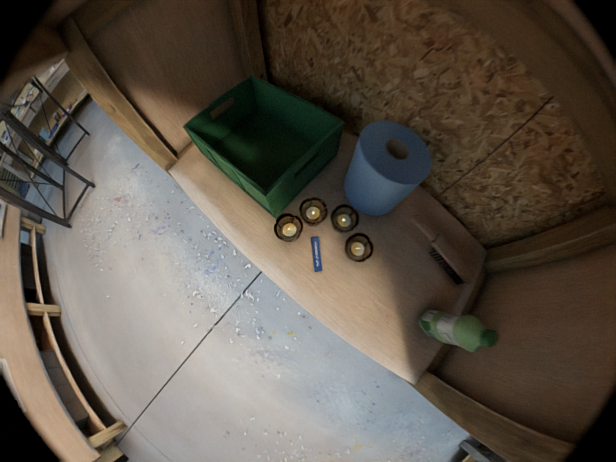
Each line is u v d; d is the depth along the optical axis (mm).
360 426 532
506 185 396
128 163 833
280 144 659
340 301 530
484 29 139
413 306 528
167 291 664
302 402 568
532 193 328
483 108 308
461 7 132
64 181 737
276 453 472
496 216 498
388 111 542
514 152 313
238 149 651
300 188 594
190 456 398
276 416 543
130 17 150
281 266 552
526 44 93
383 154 414
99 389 423
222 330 639
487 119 321
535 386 132
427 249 578
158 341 597
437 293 539
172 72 416
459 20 177
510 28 95
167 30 280
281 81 730
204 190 609
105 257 676
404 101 471
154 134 477
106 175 812
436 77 342
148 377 533
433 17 211
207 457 416
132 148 865
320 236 579
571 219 227
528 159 286
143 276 672
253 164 634
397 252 573
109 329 572
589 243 141
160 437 411
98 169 827
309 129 613
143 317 620
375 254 569
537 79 139
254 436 500
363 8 285
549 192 272
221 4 325
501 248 505
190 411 509
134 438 350
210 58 488
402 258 568
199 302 663
